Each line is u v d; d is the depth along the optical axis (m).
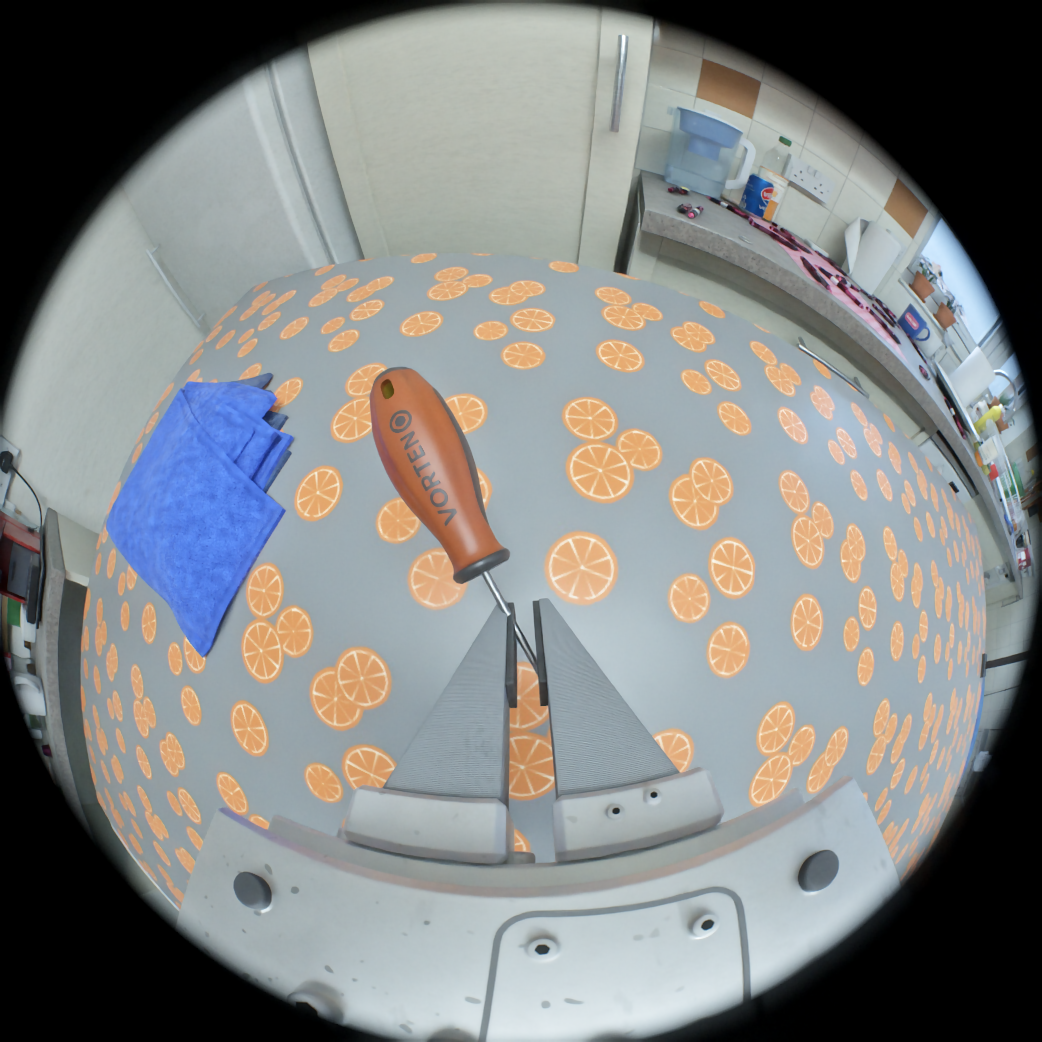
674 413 0.228
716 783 0.138
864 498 0.205
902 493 0.209
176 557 0.145
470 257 0.319
